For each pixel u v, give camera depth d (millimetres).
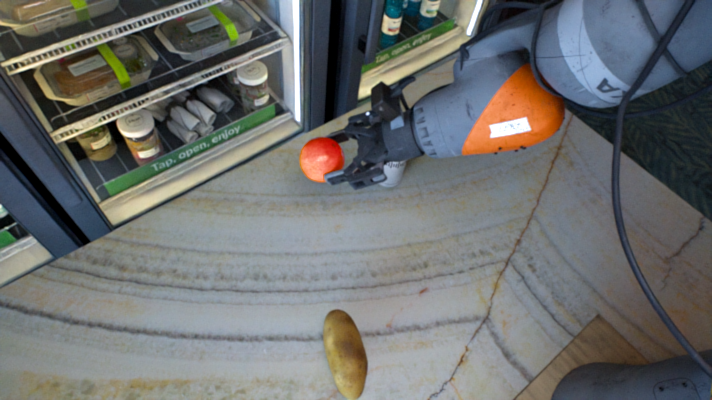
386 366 753
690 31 413
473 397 739
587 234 935
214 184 913
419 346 776
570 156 1048
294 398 713
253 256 837
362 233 885
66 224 1153
